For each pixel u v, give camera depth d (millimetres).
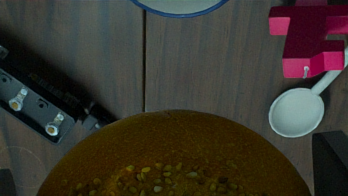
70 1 535
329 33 466
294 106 537
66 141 615
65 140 615
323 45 430
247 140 160
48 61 572
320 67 428
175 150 153
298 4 483
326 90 525
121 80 565
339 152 149
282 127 544
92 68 565
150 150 154
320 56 424
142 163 151
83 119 581
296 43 437
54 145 622
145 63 551
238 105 551
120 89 570
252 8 502
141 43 541
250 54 524
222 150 155
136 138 157
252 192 151
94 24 542
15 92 564
